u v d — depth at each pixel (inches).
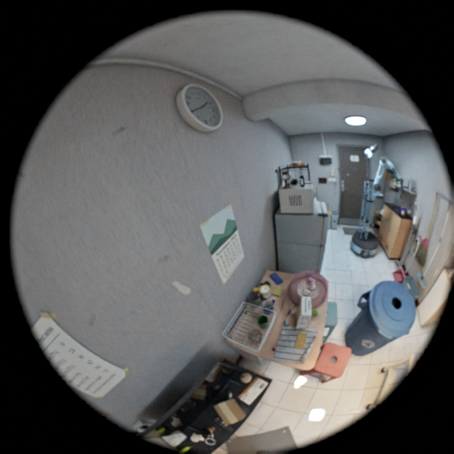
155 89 10.00
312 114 43.29
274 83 20.84
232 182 29.24
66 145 3.89
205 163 21.79
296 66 11.67
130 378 8.31
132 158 11.45
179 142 16.59
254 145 38.12
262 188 44.49
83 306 6.85
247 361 40.29
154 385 11.23
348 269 65.70
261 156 43.19
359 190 85.88
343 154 79.87
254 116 32.15
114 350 8.42
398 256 46.21
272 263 60.56
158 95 10.91
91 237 8.67
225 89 21.86
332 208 110.76
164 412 9.12
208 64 11.71
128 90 6.93
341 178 92.03
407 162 26.17
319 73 11.88
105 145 8.10
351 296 49.78
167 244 17.22
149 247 14.92
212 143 22.53
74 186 6.29
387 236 56.75
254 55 9.77
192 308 21.28
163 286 16.64
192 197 20.34
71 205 6.35
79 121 3.93
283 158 74.70
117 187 10.70
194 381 19.94
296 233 51.59
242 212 33.81
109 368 6.31
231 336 30.42
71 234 6.61
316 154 94.53
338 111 32.74
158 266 16.06
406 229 37.23
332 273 68.71
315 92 18.19
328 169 95.35
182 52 6.56
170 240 17.60
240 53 9.19
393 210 47.23
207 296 24.60
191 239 20.86
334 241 94.20
